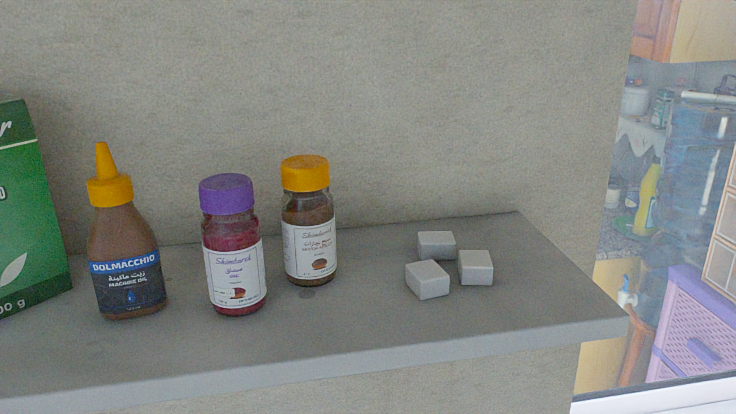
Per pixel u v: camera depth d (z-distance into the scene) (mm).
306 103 529
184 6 478
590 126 596
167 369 389
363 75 529
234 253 419
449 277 462
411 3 512
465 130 570
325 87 527
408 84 541
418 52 531
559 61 561
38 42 467
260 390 647
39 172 438
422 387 691
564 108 582
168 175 531
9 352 408
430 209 598
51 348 412
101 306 434
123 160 517
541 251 535
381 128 553
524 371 713
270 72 512
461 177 590
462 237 563
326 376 407
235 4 485
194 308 456
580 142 601
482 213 612
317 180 446
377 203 583
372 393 680
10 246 435
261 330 428
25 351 409
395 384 681
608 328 441
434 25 524
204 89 507
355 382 669
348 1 501
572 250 654
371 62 526
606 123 598
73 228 533
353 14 506
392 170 572
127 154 516
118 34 476
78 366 393
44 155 503
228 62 502
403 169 574
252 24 493
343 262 520
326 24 505
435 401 704
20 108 418
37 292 460
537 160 599
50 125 494
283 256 532
